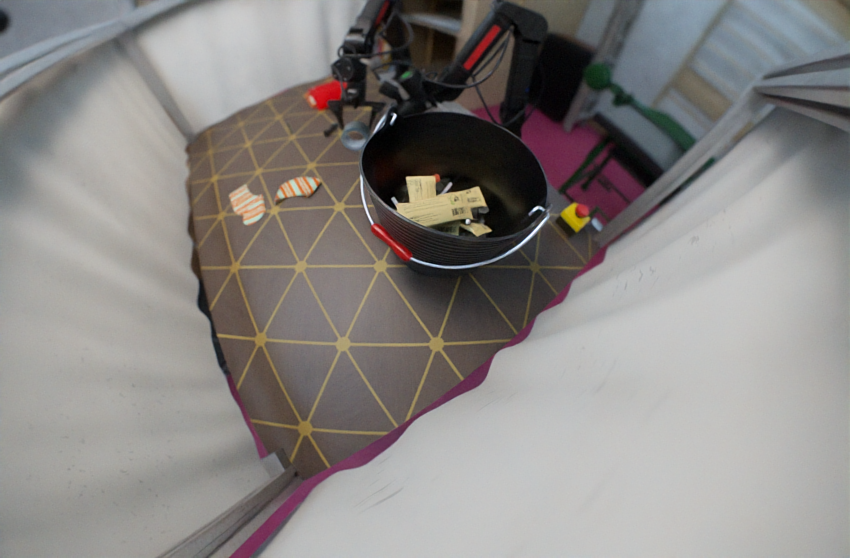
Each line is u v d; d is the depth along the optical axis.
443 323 0.485
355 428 0.396
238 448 0.314
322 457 0.369
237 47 0.606
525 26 0.313
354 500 0.226
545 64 1.762
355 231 0.565
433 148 0.502
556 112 2.029
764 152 0.099
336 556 0.120
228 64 0.645
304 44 0.758
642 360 0.124
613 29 1.068
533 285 0.527
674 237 0.226
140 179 0.376
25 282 0.087
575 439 0.108
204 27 0.467
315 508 0.225
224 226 0.564
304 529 0.175
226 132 0.757
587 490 0.070
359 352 0.455
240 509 0.186
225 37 0.548
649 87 1.425
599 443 0.090
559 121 2.139
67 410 0.092
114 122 0.289
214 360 0.416
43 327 0.098
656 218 0.388
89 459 0.089
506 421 0.197
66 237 0.159
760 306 0.053
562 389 0.187
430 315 0.491
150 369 0.234
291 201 0.600
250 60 0.681
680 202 0.314
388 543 0.115
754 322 0.054
